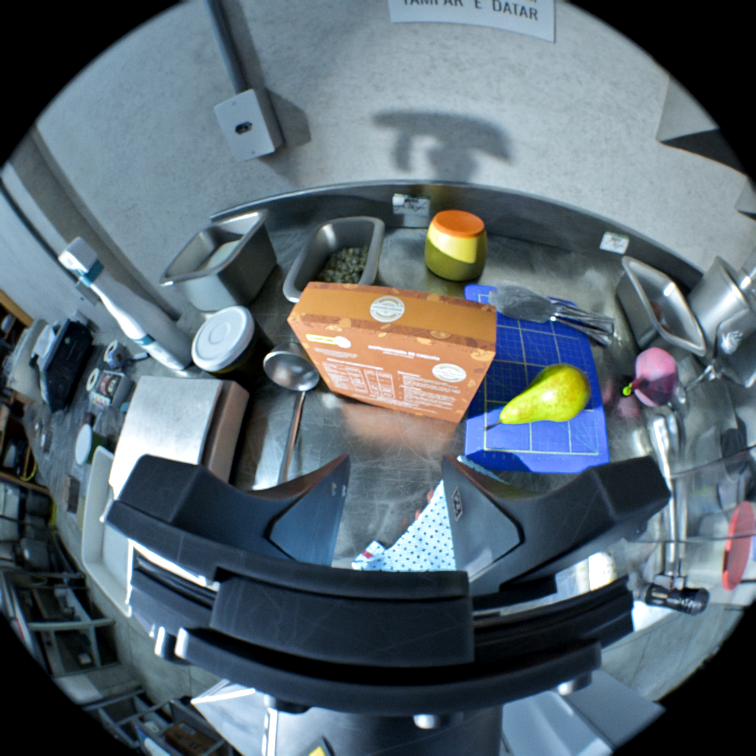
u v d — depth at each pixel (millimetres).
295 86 183
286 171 330
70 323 563
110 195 283
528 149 226
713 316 155
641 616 105
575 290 303
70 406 608
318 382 287
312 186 360
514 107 172
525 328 281
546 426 229
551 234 329
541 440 224
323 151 295
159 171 278
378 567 193
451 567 189
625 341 257
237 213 388
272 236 445
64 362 562
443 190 319
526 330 279
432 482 228
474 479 89
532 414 211
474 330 141
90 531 332
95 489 383
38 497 929
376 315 153
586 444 213
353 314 156
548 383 200
